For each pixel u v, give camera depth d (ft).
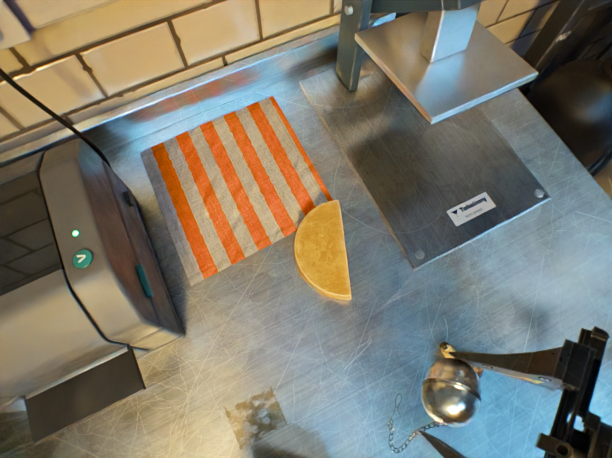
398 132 1.985
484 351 1.642
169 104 1.910
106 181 1.519
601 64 2.263
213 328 1.672
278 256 1.788
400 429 1.535
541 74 3.600
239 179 1.924
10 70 1.495
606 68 2.232
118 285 1.170
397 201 1.846
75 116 1.826
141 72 1.791
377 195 1.857
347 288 1.637
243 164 1.955
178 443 1.513
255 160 1.963
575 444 0.805
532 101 2.598
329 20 2.049
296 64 2.082
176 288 1.733
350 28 1.750
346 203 1.884
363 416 1.552
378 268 1.770
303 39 1.999
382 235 1.827
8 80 1.245
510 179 1.893
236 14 1.760
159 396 1.573
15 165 1.347
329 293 1.636
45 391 1.309
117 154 1.977
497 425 1.540
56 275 1.137
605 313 1.701
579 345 0.838
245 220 1.847
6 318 1.100
